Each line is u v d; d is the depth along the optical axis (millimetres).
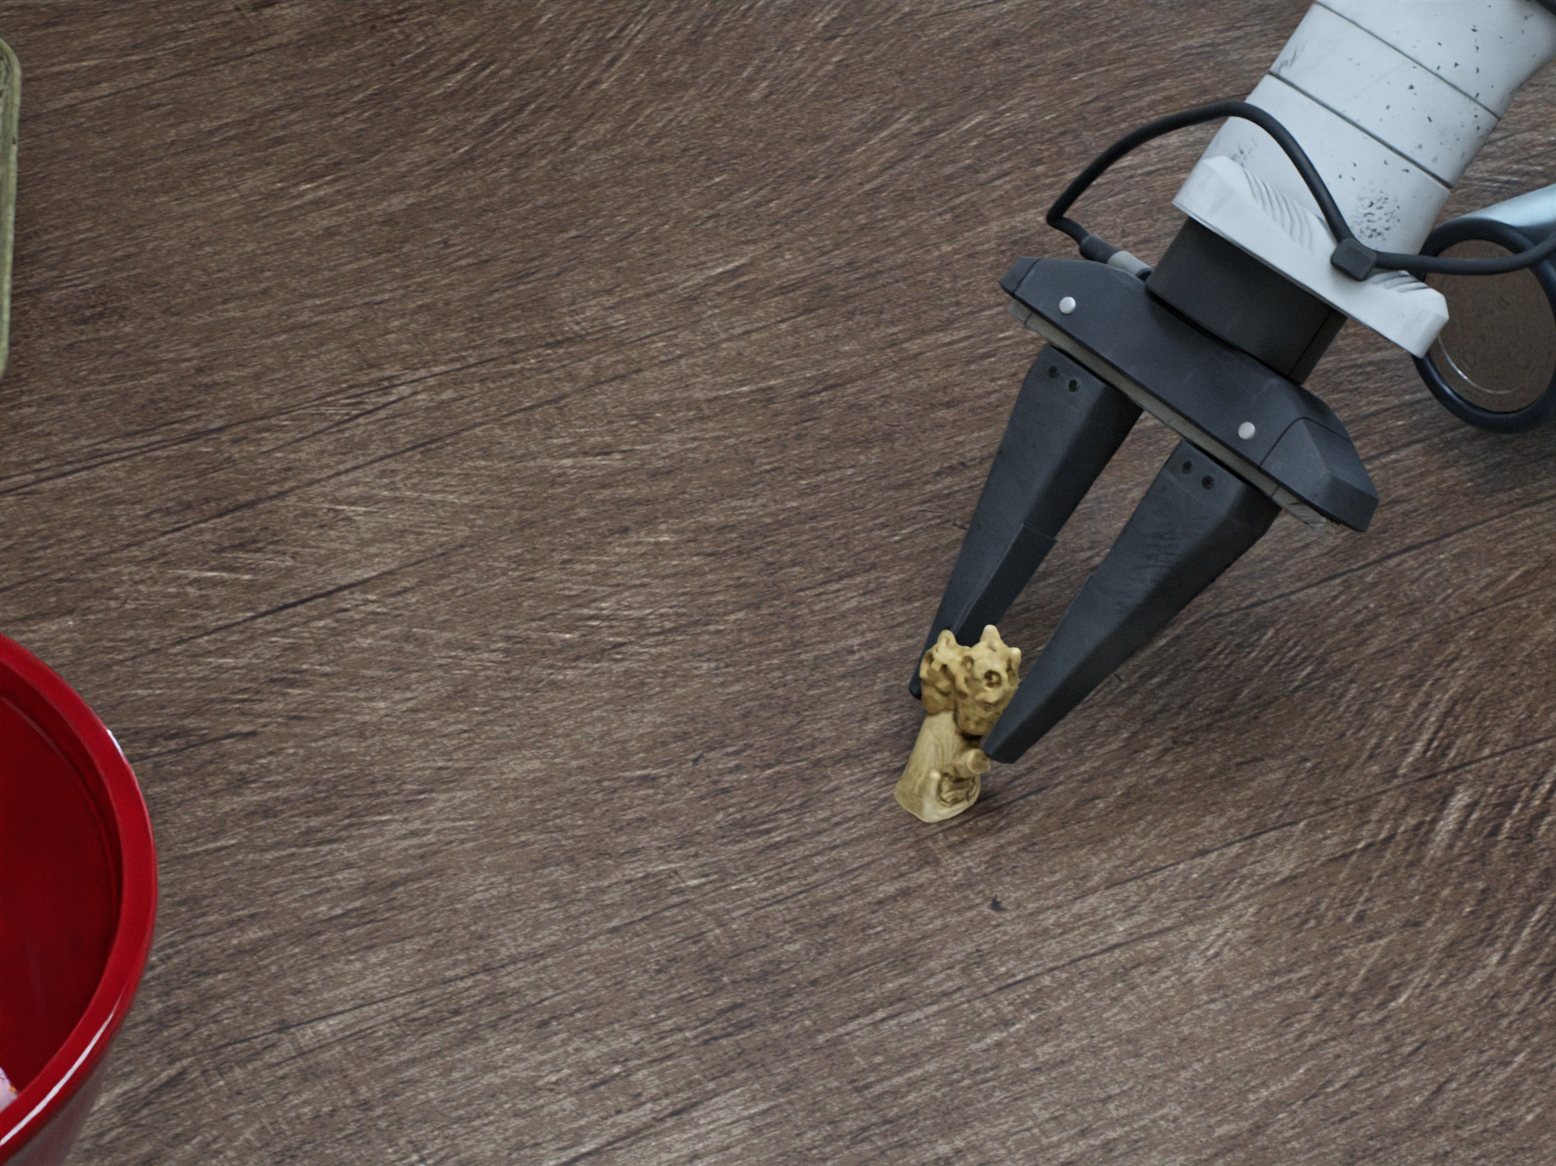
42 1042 1318
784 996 1459
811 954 1473
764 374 1694
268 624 1586
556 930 1479
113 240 1747
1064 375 1505
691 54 1846
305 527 1625
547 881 1496
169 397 1677
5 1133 1192
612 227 1759
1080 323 1498
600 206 1769
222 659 1572
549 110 1815
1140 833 1517
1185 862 1508
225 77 1828
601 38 1853
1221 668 1578
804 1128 1418
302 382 1685
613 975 1465
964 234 1760
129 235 1749
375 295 1725
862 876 1500
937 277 1739
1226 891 1498
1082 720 1558
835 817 1520
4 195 1740
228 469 1647
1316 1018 1457
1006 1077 1435
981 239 1758
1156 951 1477
